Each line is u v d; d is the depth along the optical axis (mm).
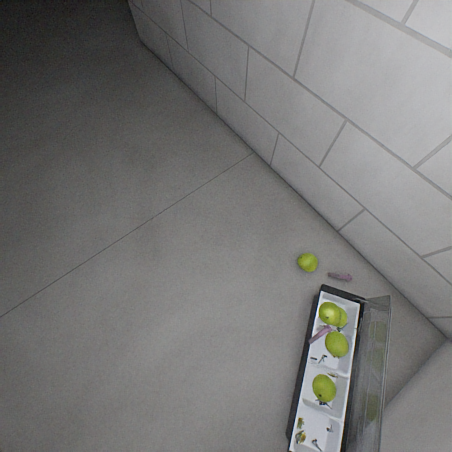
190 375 746
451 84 400
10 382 754
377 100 512
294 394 705
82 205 995
